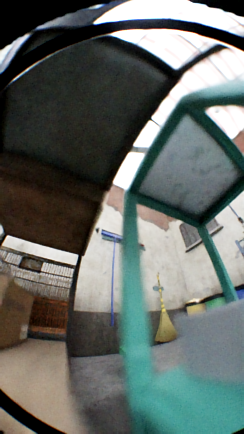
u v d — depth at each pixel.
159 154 0.305
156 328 1.271
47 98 0.151
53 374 0.099
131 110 0.236
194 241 2.163
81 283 1.099
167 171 0.382
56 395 0.055
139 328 0.167
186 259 2.234
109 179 0.376
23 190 0.258
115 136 0.290
